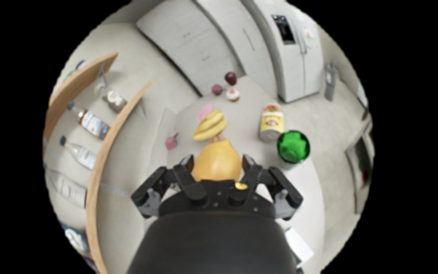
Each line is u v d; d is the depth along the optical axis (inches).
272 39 18.65
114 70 12.14
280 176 3.14
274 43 19.76
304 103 39.86
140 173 15.70
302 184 7.19
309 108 36.96
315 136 31.24
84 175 6.19
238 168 5.52
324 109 29.67
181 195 2.71
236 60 38.03
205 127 14.65
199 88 51.57
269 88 44.80
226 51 33.54
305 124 36.56
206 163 5.31
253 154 12.02
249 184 2.71
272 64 34.44
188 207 2.29
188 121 23.84
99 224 5.28
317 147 29.17
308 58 17.32
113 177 10.81
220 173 5.04
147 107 21.50
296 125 39.76
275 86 42.77
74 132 5.19
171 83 35.13
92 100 8.25
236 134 14.77
